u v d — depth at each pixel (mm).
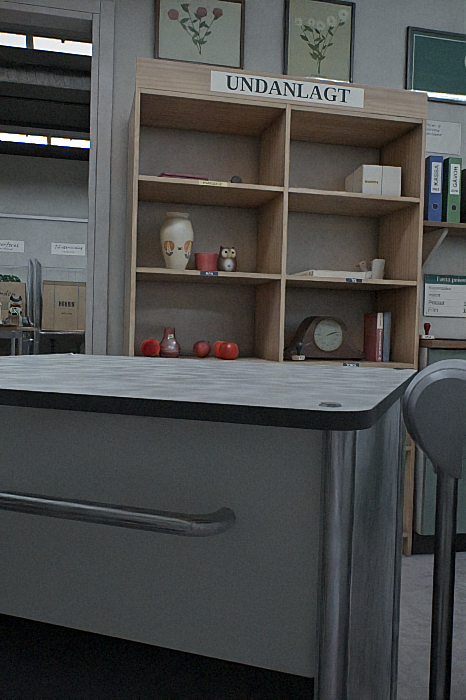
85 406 343
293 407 309
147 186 2477
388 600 619
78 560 371
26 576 383
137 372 526
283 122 2522
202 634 346
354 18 2944
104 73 2709
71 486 372
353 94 2546
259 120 2638
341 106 2537
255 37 2860
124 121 2745
